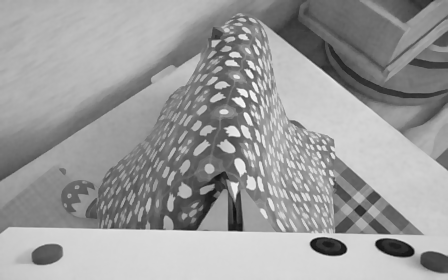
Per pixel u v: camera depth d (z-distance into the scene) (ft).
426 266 0.246
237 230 0.436
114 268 0.242
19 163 2.138
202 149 0.578
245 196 0.502
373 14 1.831
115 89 2.254
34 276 0.232
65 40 1.779
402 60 1.955
